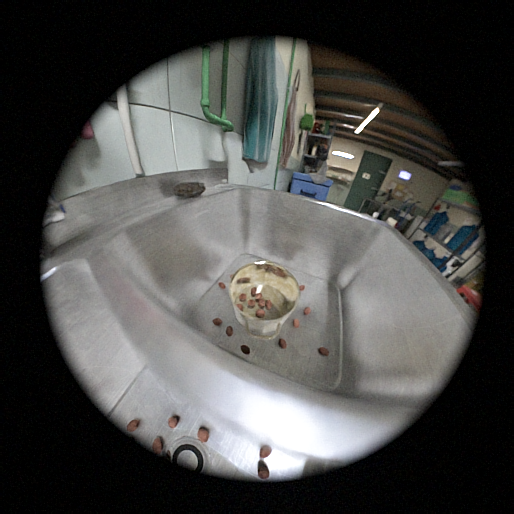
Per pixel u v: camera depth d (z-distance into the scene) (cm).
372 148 227.1
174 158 22.4
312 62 59.5
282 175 111.3
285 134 72.5
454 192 79.1
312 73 71.0
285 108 56.2
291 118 69.8
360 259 34.5
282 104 54.1
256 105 32.6
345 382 19.1
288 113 63.4
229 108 27.6
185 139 22.2
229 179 44.8
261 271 38.0
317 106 142.4
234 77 21.6
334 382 20.8
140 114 11.7
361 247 33.5
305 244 41.7
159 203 21.2
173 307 24.2
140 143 14.6
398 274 19.0
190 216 24.0
